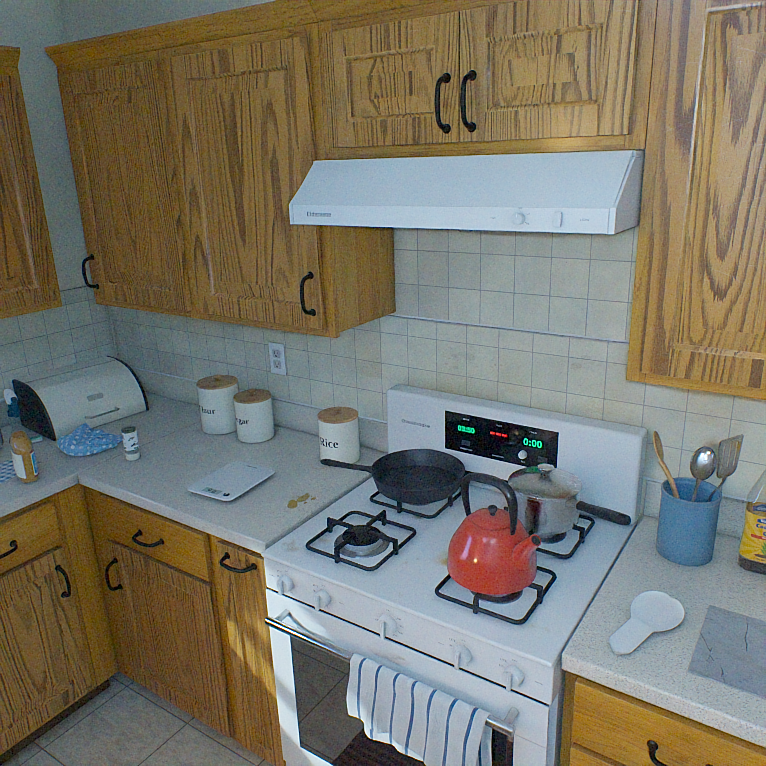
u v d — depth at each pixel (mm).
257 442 2329
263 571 1776
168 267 2107
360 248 1862
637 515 1767
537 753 1377
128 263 2200
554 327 1791
